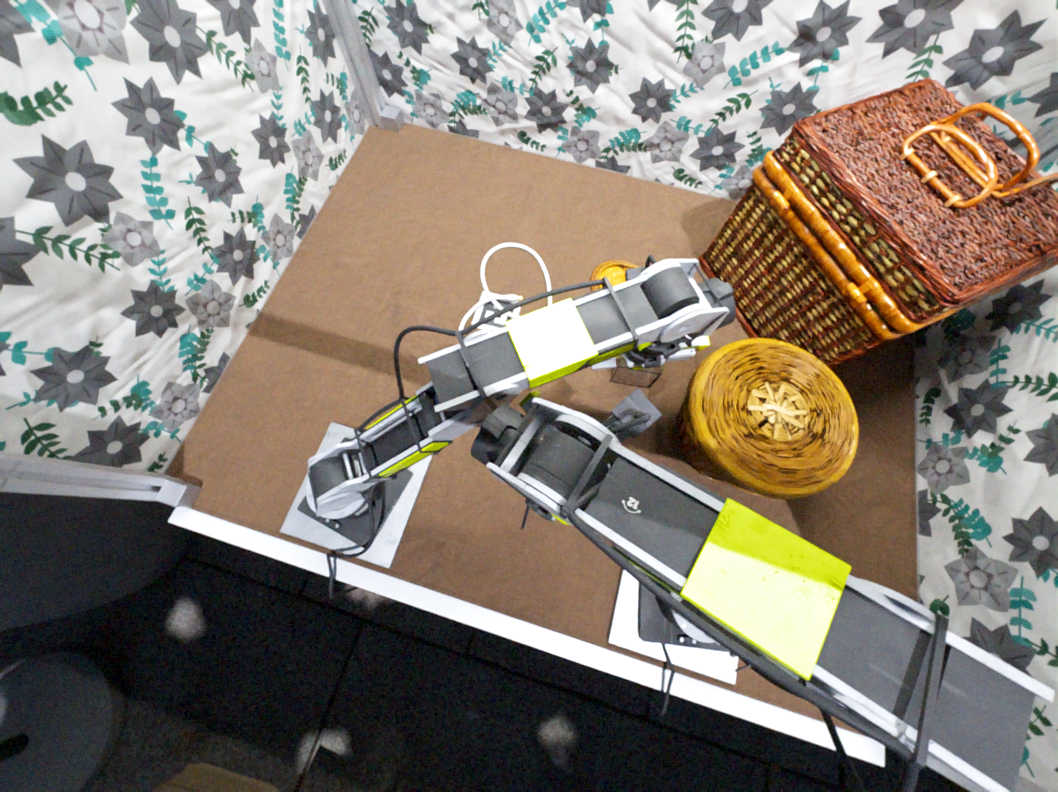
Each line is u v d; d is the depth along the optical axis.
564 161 0.943
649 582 0.230
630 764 1.299
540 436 0.377
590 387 0.761
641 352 0.516
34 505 0.987
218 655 1.379
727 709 0.601
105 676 1.311
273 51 0.674
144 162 0.538
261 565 1.473
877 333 0.560
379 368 0.767
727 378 0.598
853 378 0.775
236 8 0.597
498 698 1.351
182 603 1.429
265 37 0.653
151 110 0.530
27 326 0.471
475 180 0.921
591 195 0.911
